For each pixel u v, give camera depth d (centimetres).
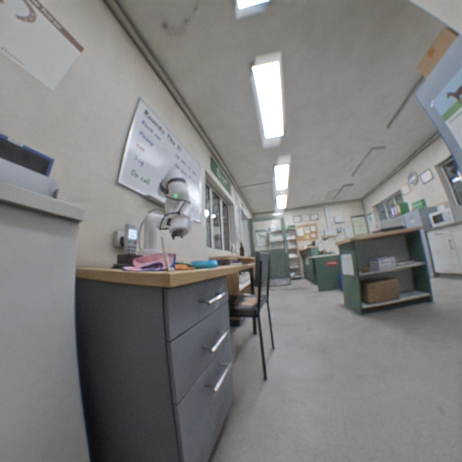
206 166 239.7
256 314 91.2
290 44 112.4
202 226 201.0
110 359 34.2
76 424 21.3
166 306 33.2
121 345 34.2
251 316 92.6
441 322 80.8
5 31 28.9
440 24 67.8
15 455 11.4
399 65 110.0
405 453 23.7
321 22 90.7
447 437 22.5
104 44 72.6
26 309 21.2
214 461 33.1
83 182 67.5
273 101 175.4
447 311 90.9
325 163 317.4
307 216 594.0
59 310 27.3
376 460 24.9
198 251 181.6
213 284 58.6
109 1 67.3
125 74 93.0
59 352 24.4
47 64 45.1
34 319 22.1
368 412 41.3
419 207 233.8
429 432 26.0
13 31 31.0
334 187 437.1
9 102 35.1
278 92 162.5
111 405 30.7
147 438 25.6
